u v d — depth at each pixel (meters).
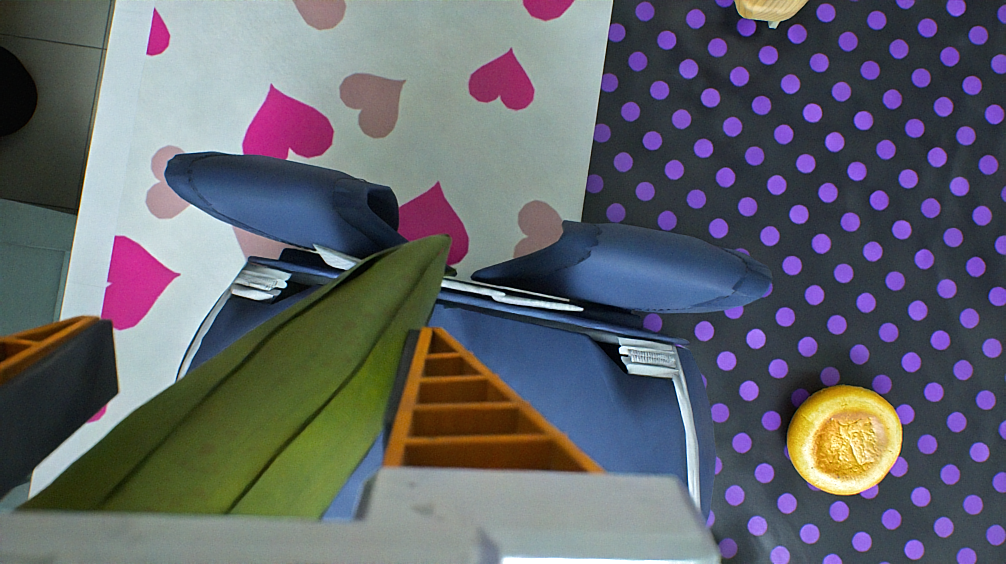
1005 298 0.565
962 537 0.558
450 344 0.111
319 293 0.119
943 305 0.565
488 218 0.568
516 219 0.568
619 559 0.058
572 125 0.571
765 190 0.569
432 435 0.089
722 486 0.559
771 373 0.563
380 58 0.574
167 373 0.563
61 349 0.106
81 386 0.110
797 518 0.558
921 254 0.567
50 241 1.207
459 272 0.567
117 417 0.562
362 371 0.111
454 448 0.080
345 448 0.109
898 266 0.566
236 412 0.103
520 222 0.568
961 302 0.565
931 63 0.573
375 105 0.572
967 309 0.565
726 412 0.561
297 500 0.104
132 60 0.576
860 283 0.566
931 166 0.569
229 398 0.105
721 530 0.558
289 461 0.103
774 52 0.573
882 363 0.563
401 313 0.119
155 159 0.570
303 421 0.105
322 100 0.572
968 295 0.565
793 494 0.559
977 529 0.558
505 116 0.572
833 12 0.574
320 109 0.572
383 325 0.117
